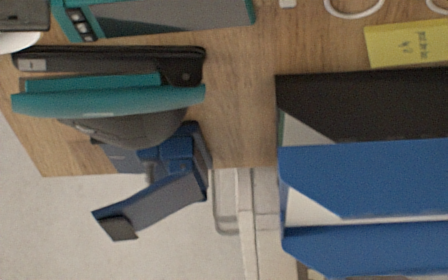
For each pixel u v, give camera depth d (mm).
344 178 1058
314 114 1077
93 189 2114
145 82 1014
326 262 1292
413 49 1033
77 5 917
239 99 1147
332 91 1083
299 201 1197
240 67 1072
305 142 1219
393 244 1295
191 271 2061
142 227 1268
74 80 1007
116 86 1010
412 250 1292
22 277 2070
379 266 1288
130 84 1012
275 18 978
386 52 1037
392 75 1086
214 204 1662
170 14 937
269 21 983
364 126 1072
